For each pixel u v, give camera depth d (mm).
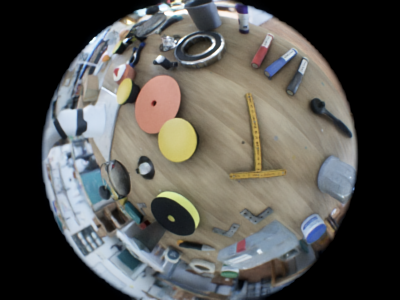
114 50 215
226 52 159
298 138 150
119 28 903
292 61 110
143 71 236
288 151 162
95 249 690
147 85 214
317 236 95
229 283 1041
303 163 152
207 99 197
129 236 1420
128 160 317
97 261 526
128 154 311
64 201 742
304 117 136
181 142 178
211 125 205
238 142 194
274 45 113
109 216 1224
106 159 371
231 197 219
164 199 246
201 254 302
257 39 122
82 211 1012
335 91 71
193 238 289
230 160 206
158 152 262
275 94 150
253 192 201
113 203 1433
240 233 229
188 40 155
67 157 1129
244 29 111
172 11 684
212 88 189
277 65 118
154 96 213
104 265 566
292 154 160
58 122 123
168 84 196
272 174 166
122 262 855
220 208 233
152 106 220
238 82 170
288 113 149
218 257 278
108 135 332
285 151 165
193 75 195
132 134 287
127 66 198
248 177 186
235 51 152
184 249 326
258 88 159
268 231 201
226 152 206
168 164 258
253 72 154
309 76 103
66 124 162
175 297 548
